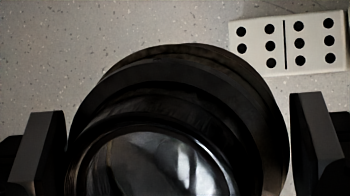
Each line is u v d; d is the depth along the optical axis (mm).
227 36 418
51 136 207
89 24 445
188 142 197
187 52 218
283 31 399
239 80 217
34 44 456
